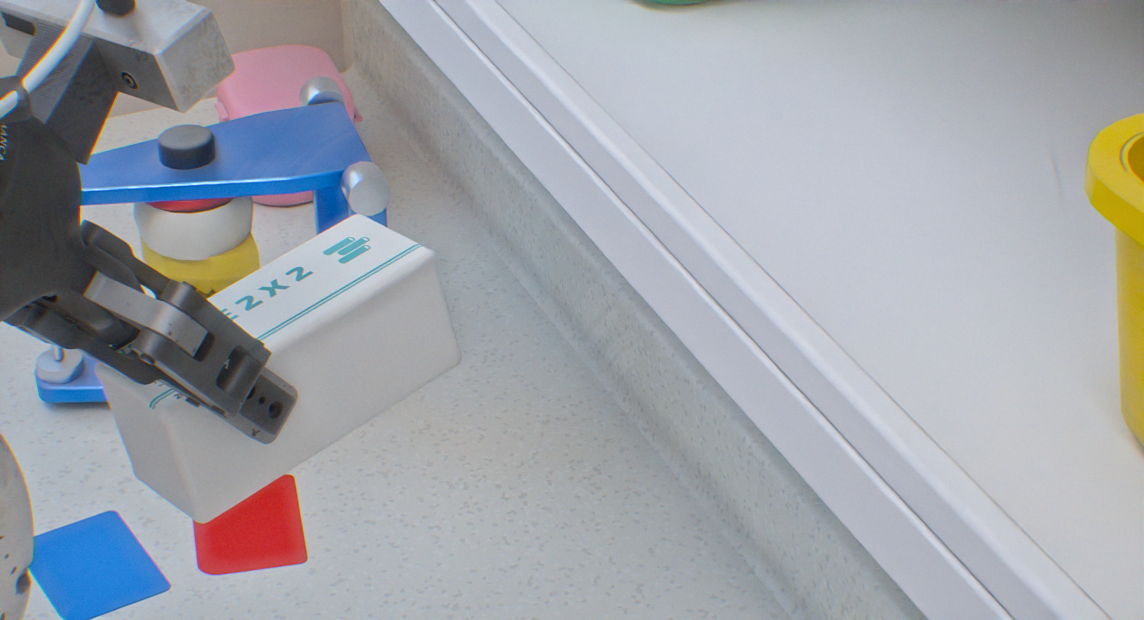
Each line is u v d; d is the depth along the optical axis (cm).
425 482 110.2
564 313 121.9
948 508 40.4
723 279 47.4
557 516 107.8
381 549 105.7
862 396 43.0
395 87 142.0
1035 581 38.3
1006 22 60.2
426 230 131.2
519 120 57.1
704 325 48.9
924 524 41.6
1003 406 44.8
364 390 80.6
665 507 108.3
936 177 52.9
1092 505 42.0
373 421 114.7
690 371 107.6
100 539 106.5
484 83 59.0
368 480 110.4
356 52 148.6
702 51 58.8
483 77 59.0
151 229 111.2
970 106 56.0
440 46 61.8
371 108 144.6
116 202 109.7
